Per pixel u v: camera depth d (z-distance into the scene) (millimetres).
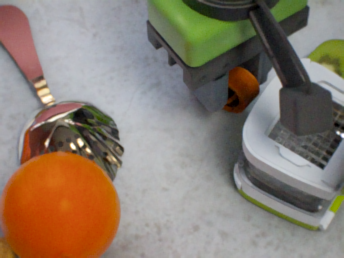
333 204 562
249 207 574
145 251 560
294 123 443
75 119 575
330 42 594
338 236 565
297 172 501
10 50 618
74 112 575
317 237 564
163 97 610
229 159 589
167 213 572
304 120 442
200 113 604
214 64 505
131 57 624
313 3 645
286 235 565
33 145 574
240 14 470
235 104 591
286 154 507
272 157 505
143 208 573
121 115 603
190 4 478
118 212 524
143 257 558
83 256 507
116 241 563
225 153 591
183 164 587
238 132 598
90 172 512
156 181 582
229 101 590
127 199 576
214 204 574
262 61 554
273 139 564
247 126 514
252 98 577
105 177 521
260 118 516
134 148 592
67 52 626
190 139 595
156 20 501
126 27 635
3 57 624
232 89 568
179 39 483
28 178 503
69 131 570
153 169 585
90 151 571
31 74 606
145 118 602
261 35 462
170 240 563
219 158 589
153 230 566
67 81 615
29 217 494
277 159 504
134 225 568
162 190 579
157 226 568
